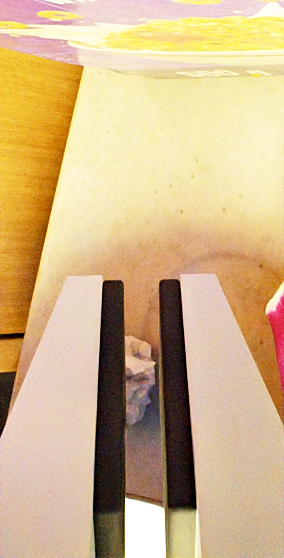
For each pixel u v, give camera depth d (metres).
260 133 0.388
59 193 0.440
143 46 0.333
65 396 0.086
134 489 0.420
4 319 0.512
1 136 0.475
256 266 0.389
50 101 0.495
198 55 0.346
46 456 0.079
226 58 0.348
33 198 0.505
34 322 0.448
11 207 0.494
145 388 0.394
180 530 0.077
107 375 0.090
